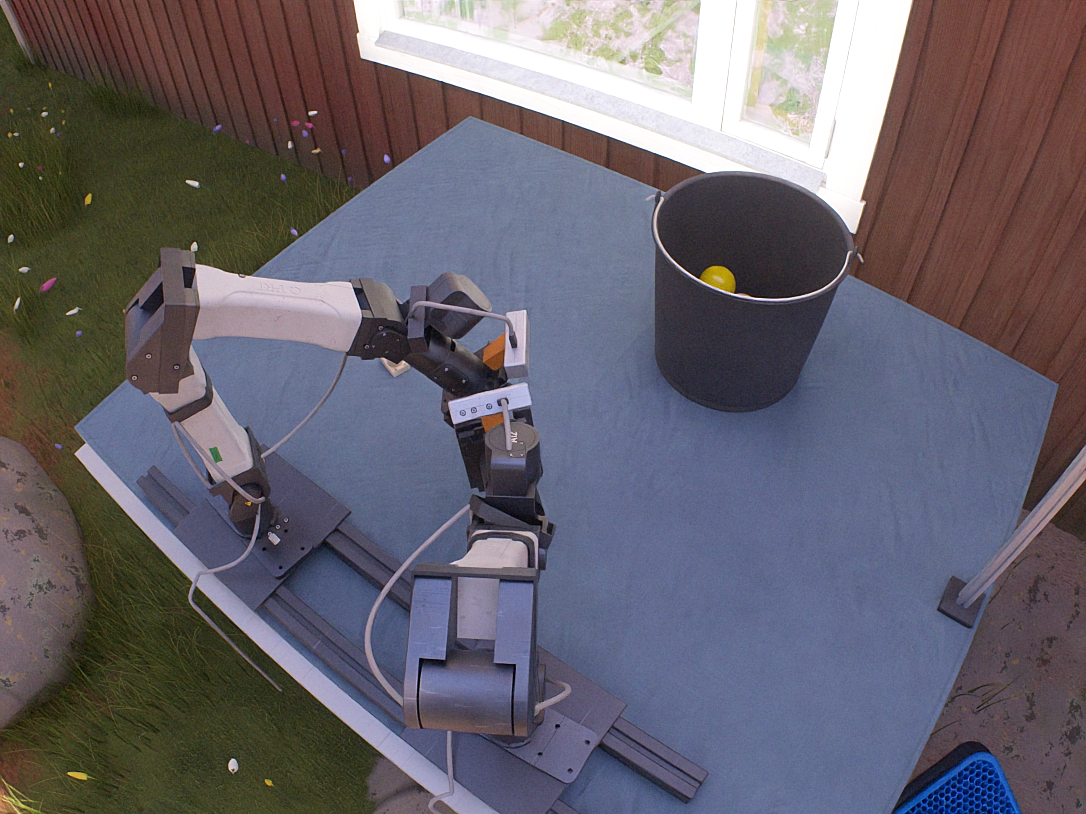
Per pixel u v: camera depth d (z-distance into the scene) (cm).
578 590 104.3
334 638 95.9
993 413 120.8
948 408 121.7
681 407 122.8
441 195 156.9
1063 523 193.2
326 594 104.0
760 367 111.8
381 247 147.4
